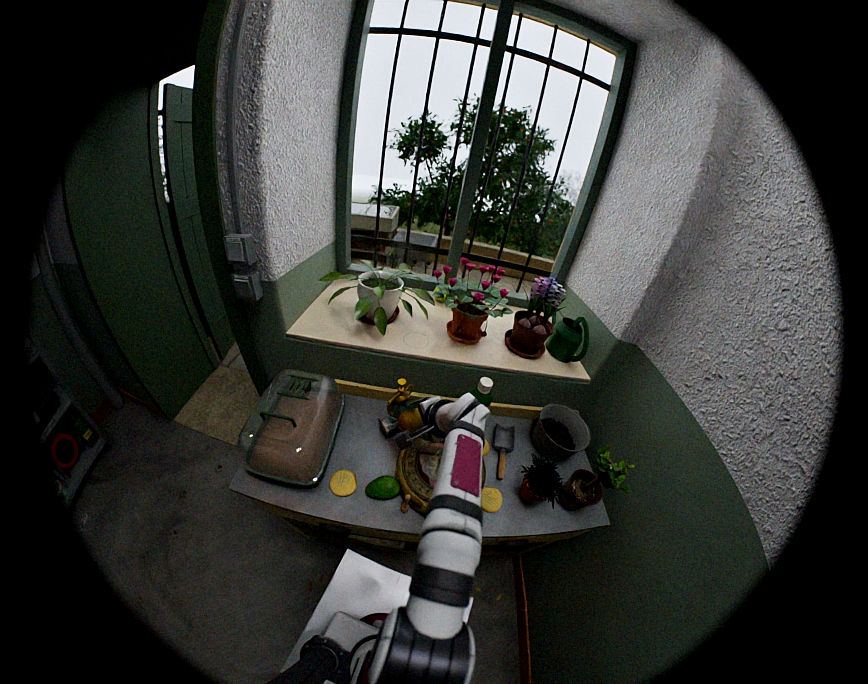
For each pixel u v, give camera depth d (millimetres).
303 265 701
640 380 590
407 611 120
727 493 256
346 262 978
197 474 985
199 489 927
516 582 879
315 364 729
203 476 991
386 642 93
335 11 347
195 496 888
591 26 387
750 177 238
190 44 327
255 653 419
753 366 270
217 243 485
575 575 584
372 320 775
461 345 758
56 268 464
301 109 449
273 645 483
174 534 684
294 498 473
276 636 523
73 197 320
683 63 256
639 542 422
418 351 700
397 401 651
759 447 220
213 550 722
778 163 152
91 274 539
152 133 615
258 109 328
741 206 282
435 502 195
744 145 225
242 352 704
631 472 540
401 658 83
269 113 355
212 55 222
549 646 497
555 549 738
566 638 458
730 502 241
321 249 806
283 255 580
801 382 157
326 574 820
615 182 653
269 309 613
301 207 608
